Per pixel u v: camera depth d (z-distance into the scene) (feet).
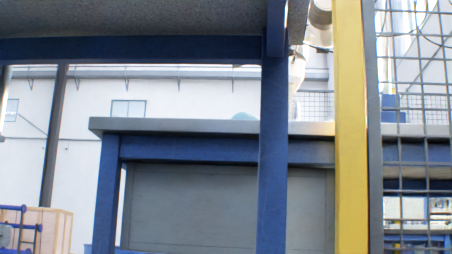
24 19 2.379
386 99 4.236
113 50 2.435
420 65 2.910
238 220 3.302
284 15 1.915
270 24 1.996
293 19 2.281
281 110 2.249
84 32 2.514
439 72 20.756
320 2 3.684
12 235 31.198
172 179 3.416
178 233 3.314
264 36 2.353
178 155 3.315
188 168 3.427
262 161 2.195
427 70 22.477
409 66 25.600
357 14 2.946
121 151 3.358
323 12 3.676
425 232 11.990
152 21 2.371
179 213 3.349
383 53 4.439
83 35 2.550
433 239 12.028
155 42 2.425
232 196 3.348
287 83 2.281
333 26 3.047
